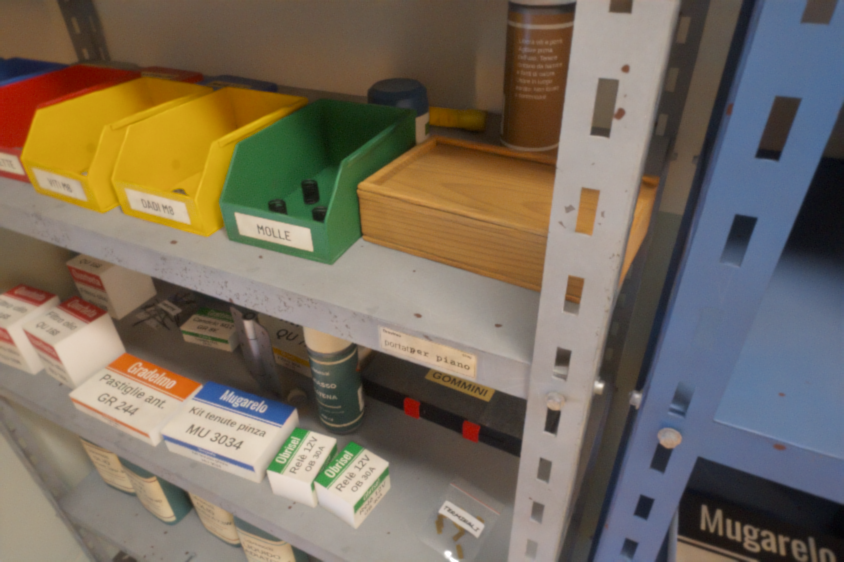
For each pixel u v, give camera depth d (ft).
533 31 1.698
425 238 1.448
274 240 1.512
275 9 2.658
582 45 0.777
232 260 1.511
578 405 1.140
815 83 0.682
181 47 3.049
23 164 1.825
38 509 4.131
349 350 2.339
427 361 1.295
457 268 1.449
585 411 1.149
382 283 1.404
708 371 0.962
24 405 2.910
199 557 3.490
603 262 0.942
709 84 2.016
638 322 2.675
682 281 0.896
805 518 2.191
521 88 1.808
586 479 3.392
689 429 1.046
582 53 0.783
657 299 2.565
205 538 3.592
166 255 1.555
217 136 1.993
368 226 1.532
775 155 1.968
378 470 2.233
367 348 2.895
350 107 1.812
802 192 0.752
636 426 1.109
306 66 2.750
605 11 0.743
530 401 1.196
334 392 2.424
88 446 3.629
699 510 2.072
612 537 1.314
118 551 4.940
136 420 2.566
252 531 3.038
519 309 1.304
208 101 1.919
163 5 2.950
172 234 1.634
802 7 0.650
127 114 2.093
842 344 1.178
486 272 1.403
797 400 1.057
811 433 0.994
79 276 3.261
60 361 2.730
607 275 0.951
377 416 2.672
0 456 3.777
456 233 1.387
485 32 2.275
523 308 1.307
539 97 1.805
